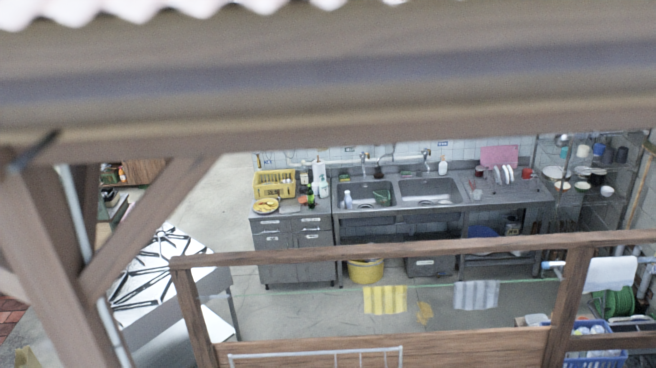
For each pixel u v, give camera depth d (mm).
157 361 3556
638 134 3691
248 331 3978
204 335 2200
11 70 644
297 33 621
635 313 3871
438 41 627
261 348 2261
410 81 535
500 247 1942
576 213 4633
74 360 1262
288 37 624
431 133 938
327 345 2253
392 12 608
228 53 634
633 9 608
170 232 3691
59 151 954
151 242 3595
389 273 4476
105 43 626
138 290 3138
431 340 2239
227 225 5331
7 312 4360
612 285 2232
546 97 563
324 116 680
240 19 612
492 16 611
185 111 558
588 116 922
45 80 638
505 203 3852
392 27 618
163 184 1023
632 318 3639
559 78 536
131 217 1067
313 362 2313
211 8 573
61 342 1227
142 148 952
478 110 676
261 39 625
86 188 1285
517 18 613
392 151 4282
